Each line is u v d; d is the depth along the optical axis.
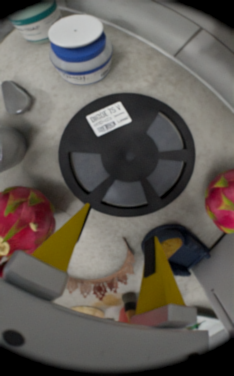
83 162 0.237
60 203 0.260
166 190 0.249
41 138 0.236
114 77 0.218
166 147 0.235
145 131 0.227
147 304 0.079
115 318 0.338
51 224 0.197
